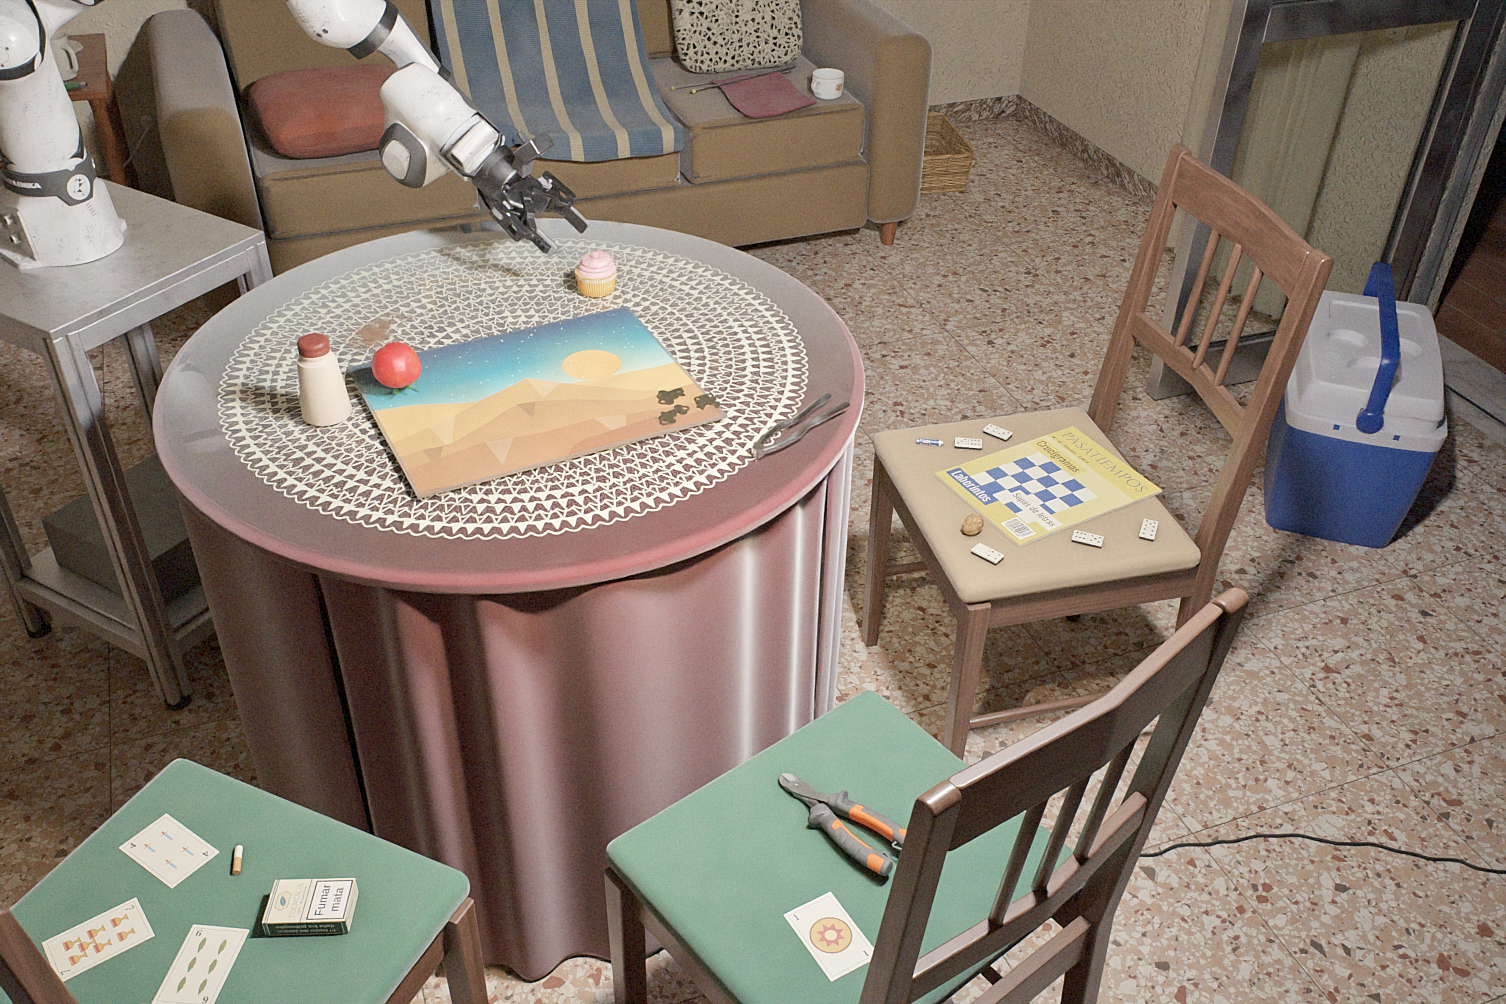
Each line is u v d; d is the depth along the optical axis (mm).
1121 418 3182
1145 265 2158
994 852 1559
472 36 3492
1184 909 2070
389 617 1554
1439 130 3061
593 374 1837
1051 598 2011
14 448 2982
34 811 2175
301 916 1443
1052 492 2122
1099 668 2494
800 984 1415
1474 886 2120
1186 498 2930
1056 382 3306
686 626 1669
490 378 1822
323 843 1549
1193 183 2038
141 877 1507
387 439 1700
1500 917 2075
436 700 1635
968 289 3689
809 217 3706
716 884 1514
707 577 1638
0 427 3047
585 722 1683
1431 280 3438
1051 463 2186
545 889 1849
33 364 3265
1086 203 4160
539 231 1975
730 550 1630
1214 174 1995
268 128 3151
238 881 1505
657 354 1884
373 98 3210
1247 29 2722
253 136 3319
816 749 1681
